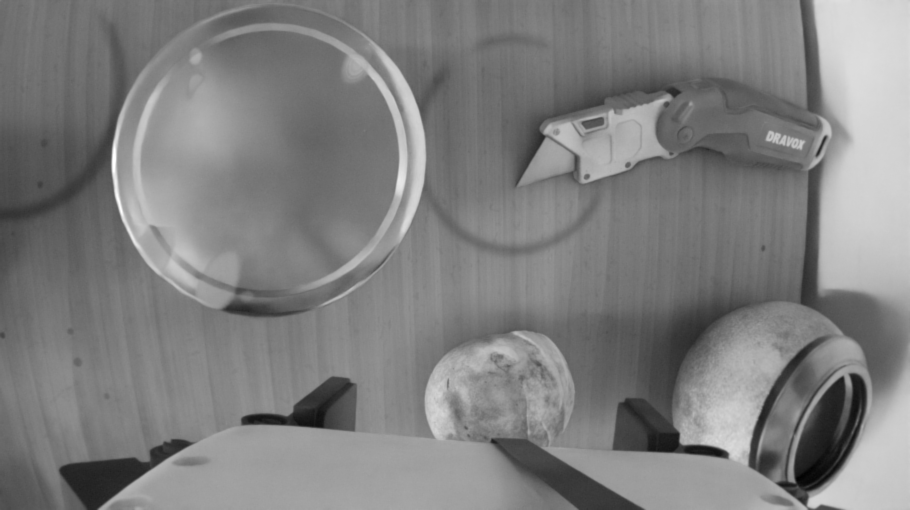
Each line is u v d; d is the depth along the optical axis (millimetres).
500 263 242
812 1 289
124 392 203
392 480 78
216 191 156
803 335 222
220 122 153
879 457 271
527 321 251
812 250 321
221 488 72
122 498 67
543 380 209
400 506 69
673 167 262
